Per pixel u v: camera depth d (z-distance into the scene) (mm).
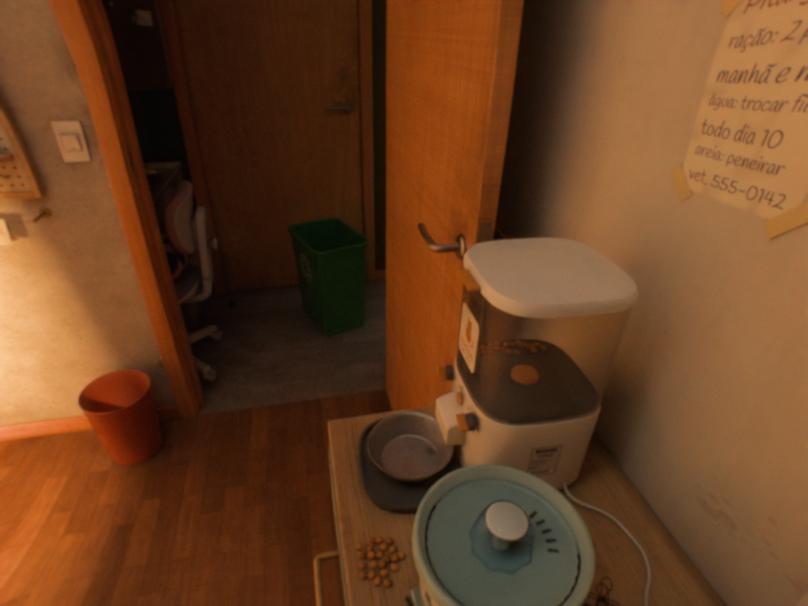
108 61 1258
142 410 1590
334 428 778
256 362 2200
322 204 2620
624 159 649
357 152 2515
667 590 555
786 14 430
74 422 1774
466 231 843
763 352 469
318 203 2612
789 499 461
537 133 875
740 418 502
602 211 709
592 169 723
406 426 751
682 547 603
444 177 939
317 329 2447
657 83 571
